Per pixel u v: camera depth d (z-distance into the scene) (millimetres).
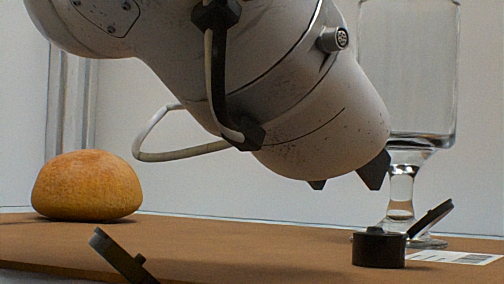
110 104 975
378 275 415
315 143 372
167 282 367
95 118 980
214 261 445
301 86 344
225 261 447
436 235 713
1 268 405
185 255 468
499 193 792
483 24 803
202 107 352
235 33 322
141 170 954
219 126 322
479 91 803
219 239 581
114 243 195
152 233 604
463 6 812
